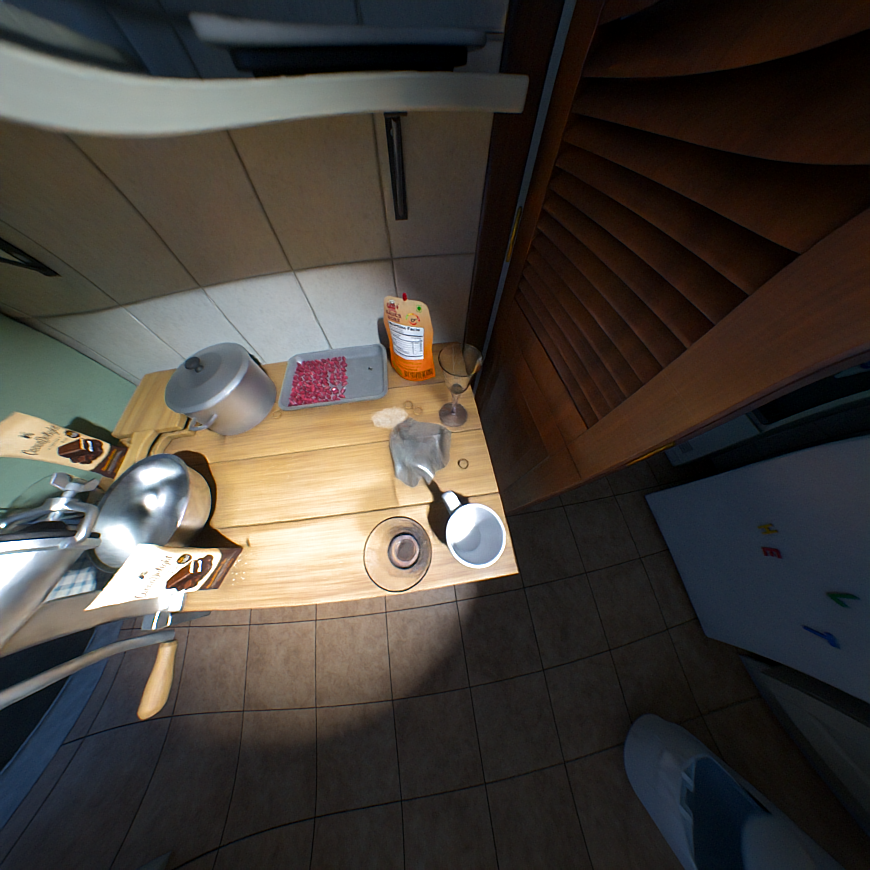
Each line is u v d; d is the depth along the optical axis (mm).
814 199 103
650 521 1135
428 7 190
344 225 359
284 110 136
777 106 109
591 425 307
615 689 810
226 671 822
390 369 569
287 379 527
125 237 297
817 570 550
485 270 461
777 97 110
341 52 132
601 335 272
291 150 265
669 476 1251
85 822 645
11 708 756
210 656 843
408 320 420
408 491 428
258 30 118
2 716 750
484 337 628
